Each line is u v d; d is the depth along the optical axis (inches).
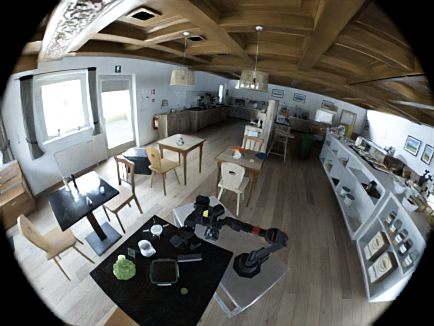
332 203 97.61
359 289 35.25
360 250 51.74
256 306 39.61
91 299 29.49
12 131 38.04
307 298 39.59
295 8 40.56
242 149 99.48
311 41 58.53
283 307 37.96
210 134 229.79
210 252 34.89
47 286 22.70
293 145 222.93
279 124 188.79
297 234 72.95
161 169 90.36
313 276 48.69
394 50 27.77
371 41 33.42
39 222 47.47
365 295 31.03
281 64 146.08
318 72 131.31
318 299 37.92
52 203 35.90
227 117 383.68
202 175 123.16
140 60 126.53
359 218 73.30
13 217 34.04
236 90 368.97
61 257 38.51
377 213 49.56
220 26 63.65
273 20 51.24
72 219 33.75
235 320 34.70
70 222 32.46
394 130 143.14
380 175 58.86
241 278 32.44
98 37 56.87
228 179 79.58
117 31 61.56
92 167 112.52
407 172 88.48
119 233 62.54
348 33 38.05
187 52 128.02
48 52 36.36
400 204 34.02
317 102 295.80
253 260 31.70
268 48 99.61
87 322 20.38
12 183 40.10
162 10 52.58
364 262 44.34
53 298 20.20
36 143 57.09
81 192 45.97
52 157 73.88
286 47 92.96
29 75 37.66
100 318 24.41
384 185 48.41
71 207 37.86
